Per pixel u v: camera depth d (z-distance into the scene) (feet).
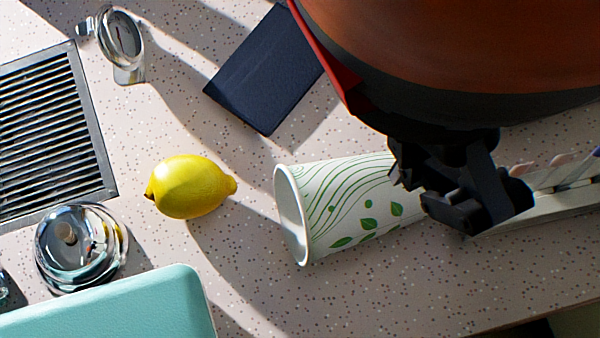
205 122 2.244
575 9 0.299
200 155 2.227
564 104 0.568
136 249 2.214
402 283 2.030
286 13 2.233
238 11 2.291
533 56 0.365
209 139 2.231
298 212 2.115
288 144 2.175
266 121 2.177
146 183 2.247
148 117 2.287
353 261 2.071
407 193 1.894
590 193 1.876
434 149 0.970
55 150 2.773
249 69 2.224
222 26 2.293
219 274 2.146
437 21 0.341
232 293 2.127
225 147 2.215
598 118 2.000
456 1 0.313
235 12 2.292
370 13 0.393
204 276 2.154
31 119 2.557
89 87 2.350
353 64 0.611
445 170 1.120
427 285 2.015
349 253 2.077
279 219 2.139
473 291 1.986
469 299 1.984
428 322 1.996
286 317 2.081
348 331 2.037
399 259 2.044
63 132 2.780
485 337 4.203
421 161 1.097
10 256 2.297
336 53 0.626
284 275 2.105
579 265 1.940
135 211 2.237
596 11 0.299
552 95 0.491
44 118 2.365
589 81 0.424
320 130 2.163
